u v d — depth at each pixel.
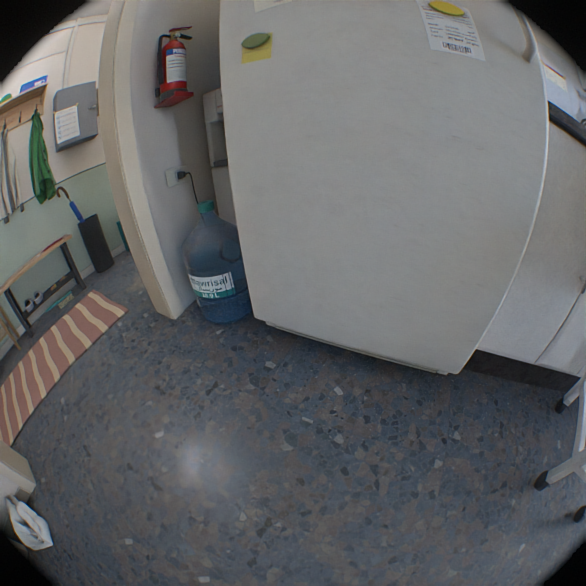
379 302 0.540
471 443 0.482
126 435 0.540
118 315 1.010
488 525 0.257
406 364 0.705
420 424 0.570
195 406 0.653
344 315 0.613
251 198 0.513
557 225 0.266
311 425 0.607
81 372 0.715
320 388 0.704
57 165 0.850
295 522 0.390
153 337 0.897
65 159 0.895
